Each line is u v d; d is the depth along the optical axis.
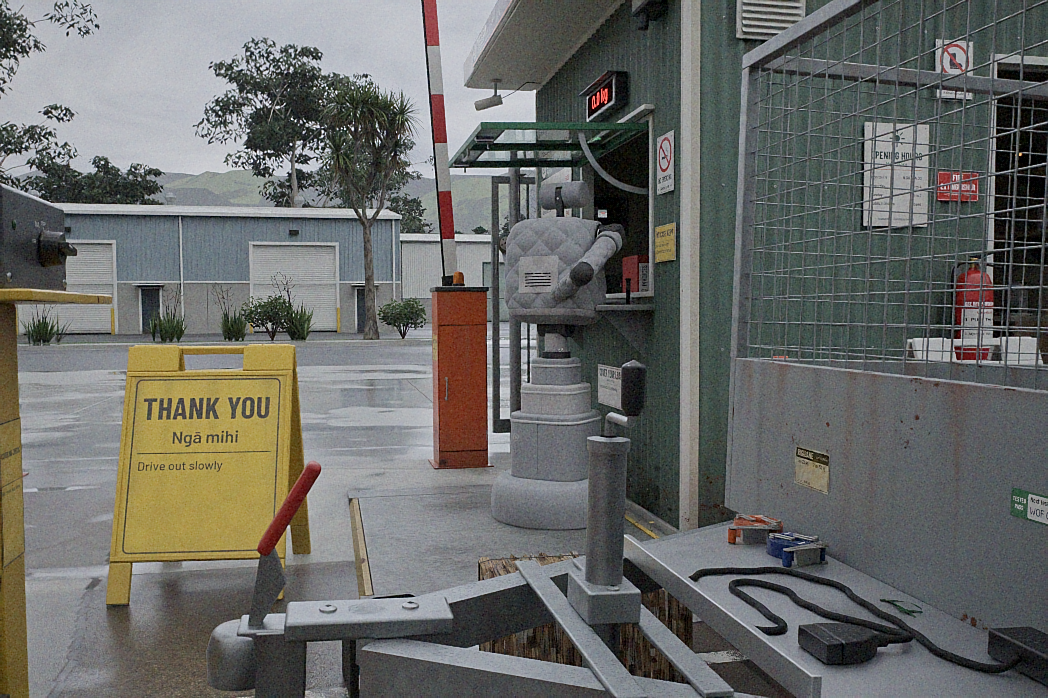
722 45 3.476
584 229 3.645
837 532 1.449
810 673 0.890
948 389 1.198
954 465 1.184
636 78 3.970
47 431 7.001
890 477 1.317
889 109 3.650
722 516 3.571
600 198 5.821
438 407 5.221
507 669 0.963
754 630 1.011
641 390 1.034
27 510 4.183
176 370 3.014
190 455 2.940
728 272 3.542
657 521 3.744
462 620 1.198
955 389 1.185
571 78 5.050
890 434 1.319
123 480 2.903
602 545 1.113
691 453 3.527
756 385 1.734
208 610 2.760
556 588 1.233
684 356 3.496
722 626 1.083
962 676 0.969
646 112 3.807
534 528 3.604
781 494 1.629
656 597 2.152
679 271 3.549
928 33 3.680
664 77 3.663
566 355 3.788
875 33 3.618
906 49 3.654
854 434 1.409
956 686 0.941
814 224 3.614
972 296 3.587
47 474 5.121
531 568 1.328
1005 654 1.003
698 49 3.453
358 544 3.391
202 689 2.181
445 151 5.491
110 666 2.326
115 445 6.235
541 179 5.711
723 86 3.484
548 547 3.326
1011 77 5.224
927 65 3.683
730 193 3.528
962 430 1.170
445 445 5.233
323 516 4.025
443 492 4.364
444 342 5.203
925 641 1.054
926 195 3.693
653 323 3.850
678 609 2.159
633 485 4.121
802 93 3.572
